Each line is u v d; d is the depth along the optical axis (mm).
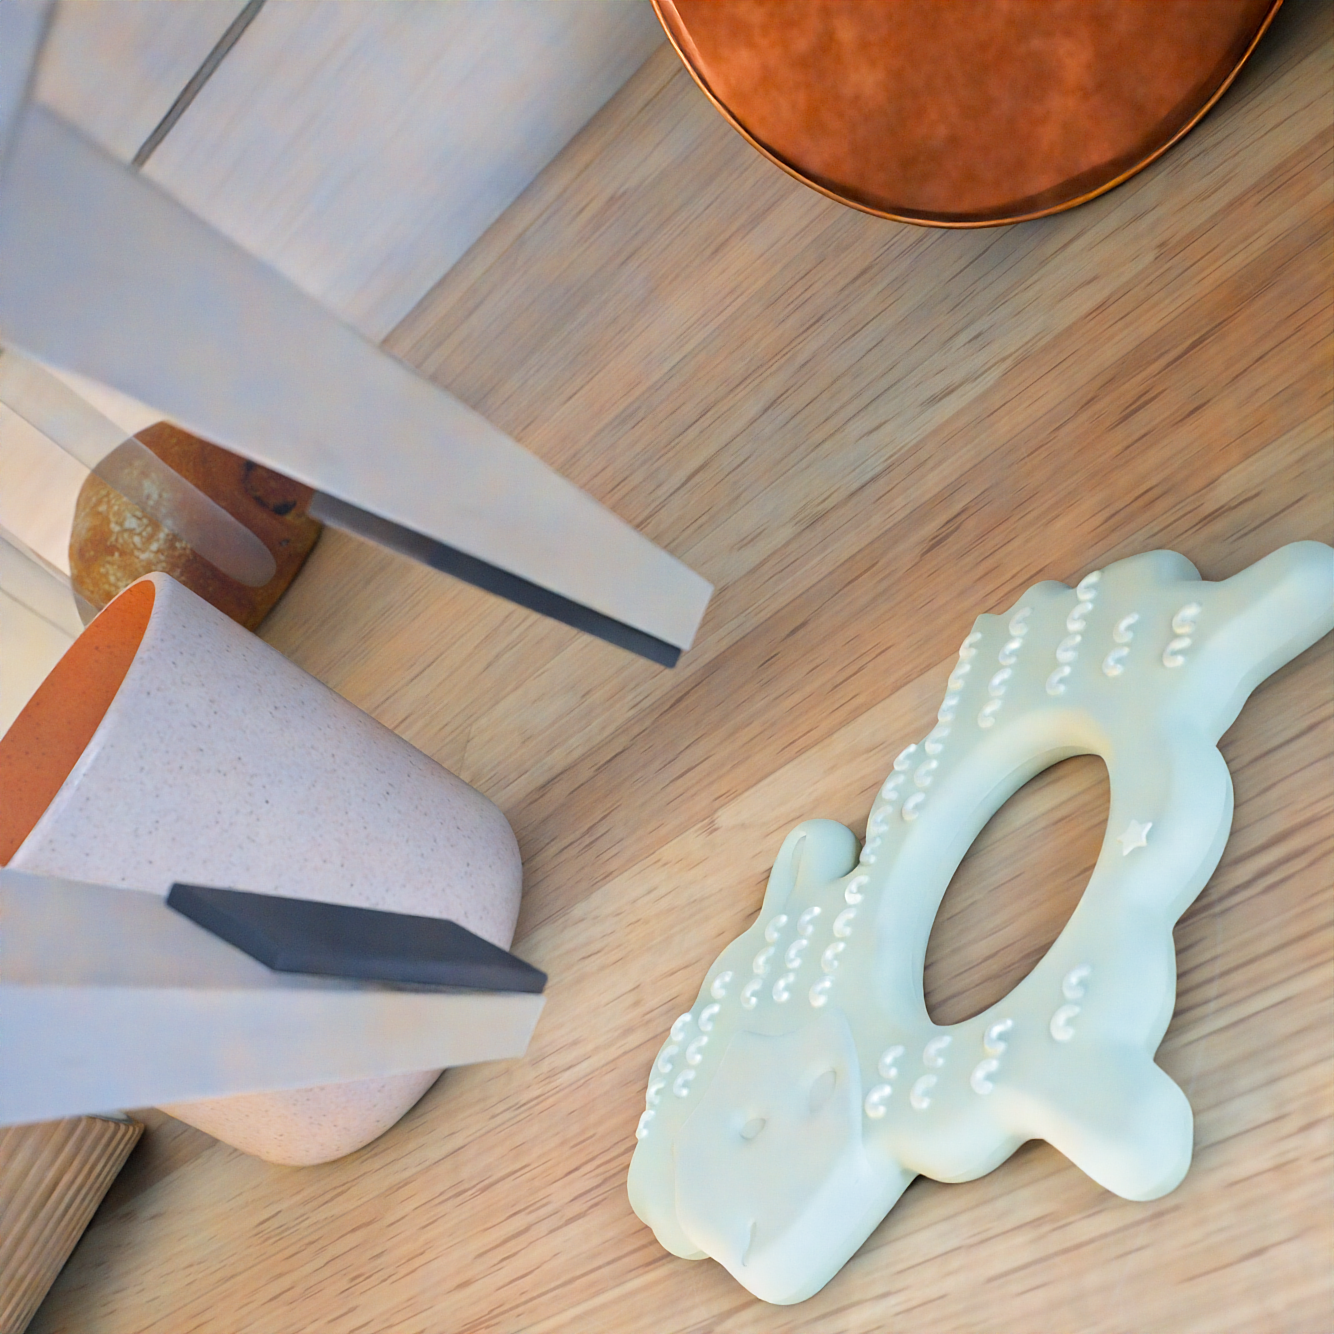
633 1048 259
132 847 258
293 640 530
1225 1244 162
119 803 256
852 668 268
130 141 609
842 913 218
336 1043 123
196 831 263
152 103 598
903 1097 192
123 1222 383
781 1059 212
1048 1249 178
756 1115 211
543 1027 284
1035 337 279
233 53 583
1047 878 208
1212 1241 163
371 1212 296
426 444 104
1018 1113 180
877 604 273
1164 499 230
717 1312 213
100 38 582
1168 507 228
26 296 77
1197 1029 178
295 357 92
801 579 297
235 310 88
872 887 217
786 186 406
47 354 80
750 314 380
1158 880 183
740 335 378
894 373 311
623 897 286
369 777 286
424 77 585
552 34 572
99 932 111
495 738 365
